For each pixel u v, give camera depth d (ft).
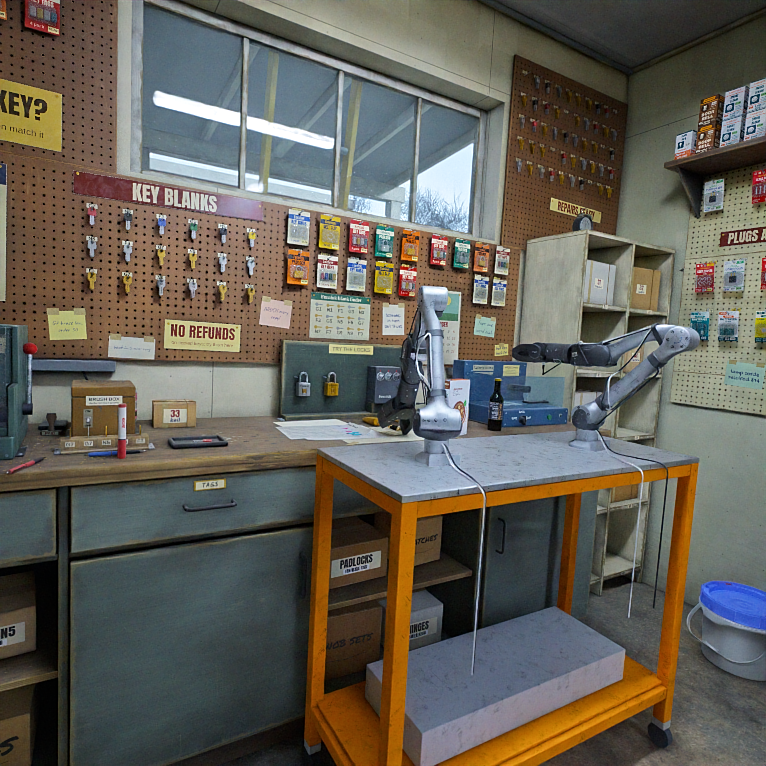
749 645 6.515
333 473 4.298
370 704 4.718
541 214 8.569
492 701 4.388
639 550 9.084
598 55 8.681
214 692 4.531
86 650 3.975
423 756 4.022
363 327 7.081
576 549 6.373
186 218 5.805
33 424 5.258
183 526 4.247
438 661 4.891
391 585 3.462
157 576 4.184
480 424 6.829
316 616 4.627
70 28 5.091
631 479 4.586
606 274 8.038
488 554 6.062
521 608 6.453
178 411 5.475
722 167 7.780
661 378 8.772
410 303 7.441
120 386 4.829
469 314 8.014
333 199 7.180
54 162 5.136
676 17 7.840
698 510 8.322
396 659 3.458
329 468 4.369
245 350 6.298
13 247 5.041
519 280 8.561
